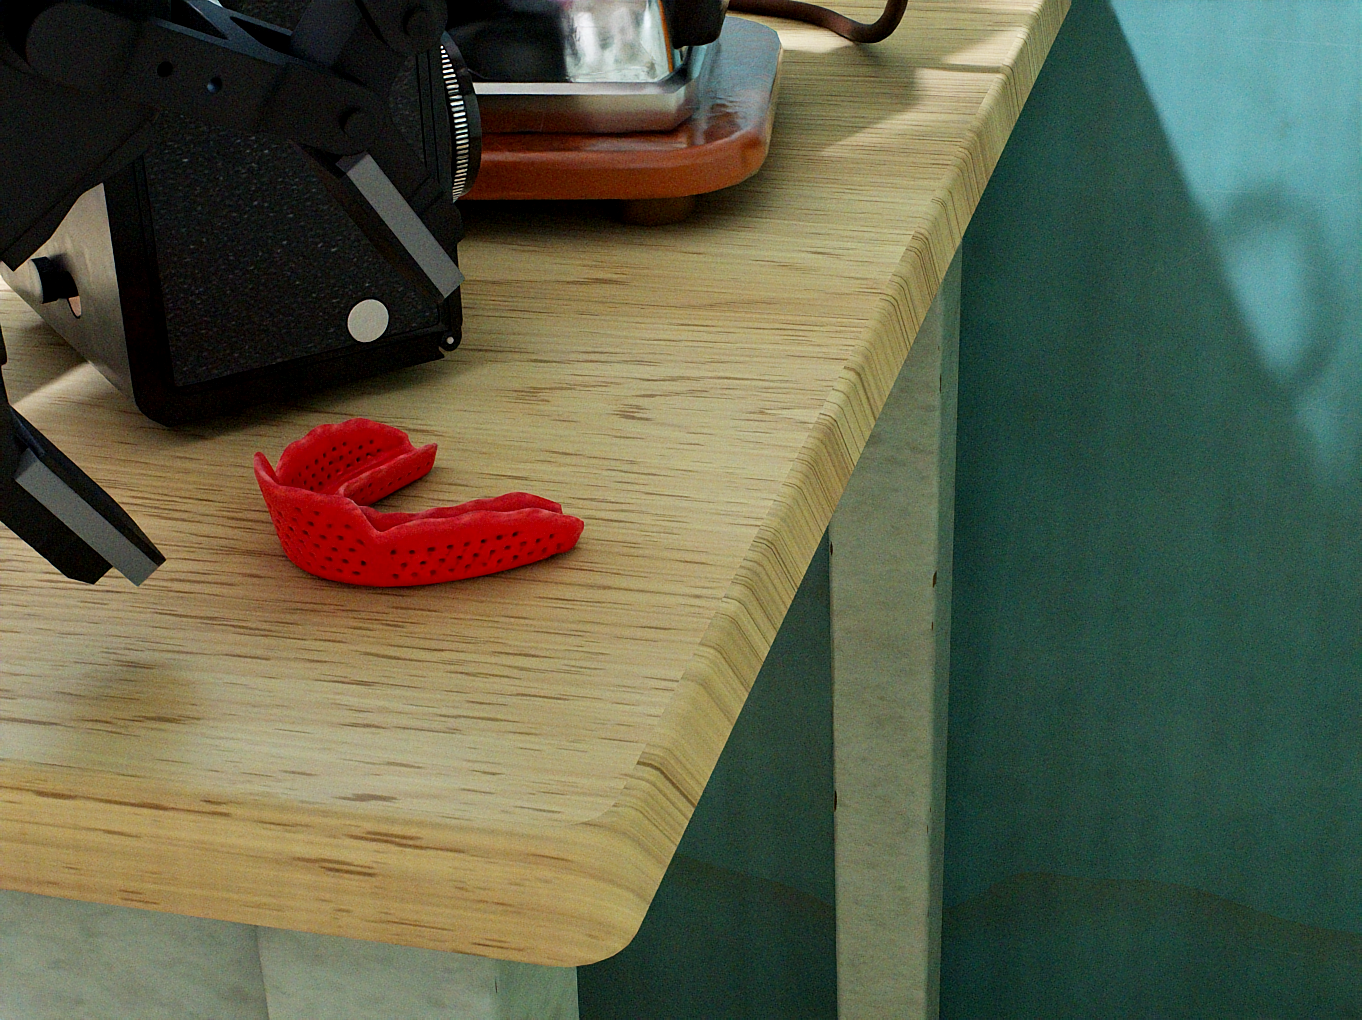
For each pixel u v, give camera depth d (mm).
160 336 482
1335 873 1058
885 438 913
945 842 1106
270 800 372
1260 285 949
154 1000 461
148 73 349
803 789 1114
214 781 376
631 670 403
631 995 1196
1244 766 1046
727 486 468
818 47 762
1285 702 1027
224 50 354
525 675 403
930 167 646
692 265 583
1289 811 1050
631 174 592
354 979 429
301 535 431
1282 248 940
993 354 993
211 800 374
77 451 494
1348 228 930
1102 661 1042
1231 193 936
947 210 631
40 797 382
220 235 481
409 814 366
